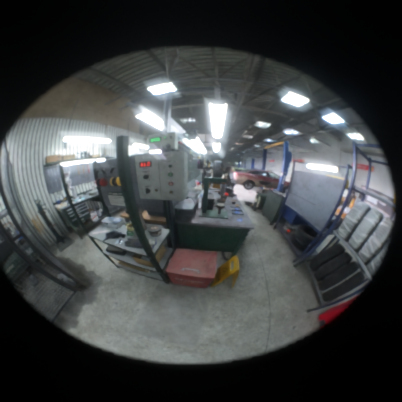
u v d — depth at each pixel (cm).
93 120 134.8
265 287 77.6
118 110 181.6
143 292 79.3
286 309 32.9
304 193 114.9
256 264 119.2
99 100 93.9
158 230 82.6
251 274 103.4
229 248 107.6
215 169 184.4
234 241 101.0
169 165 59.2
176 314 53.8
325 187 71.5
